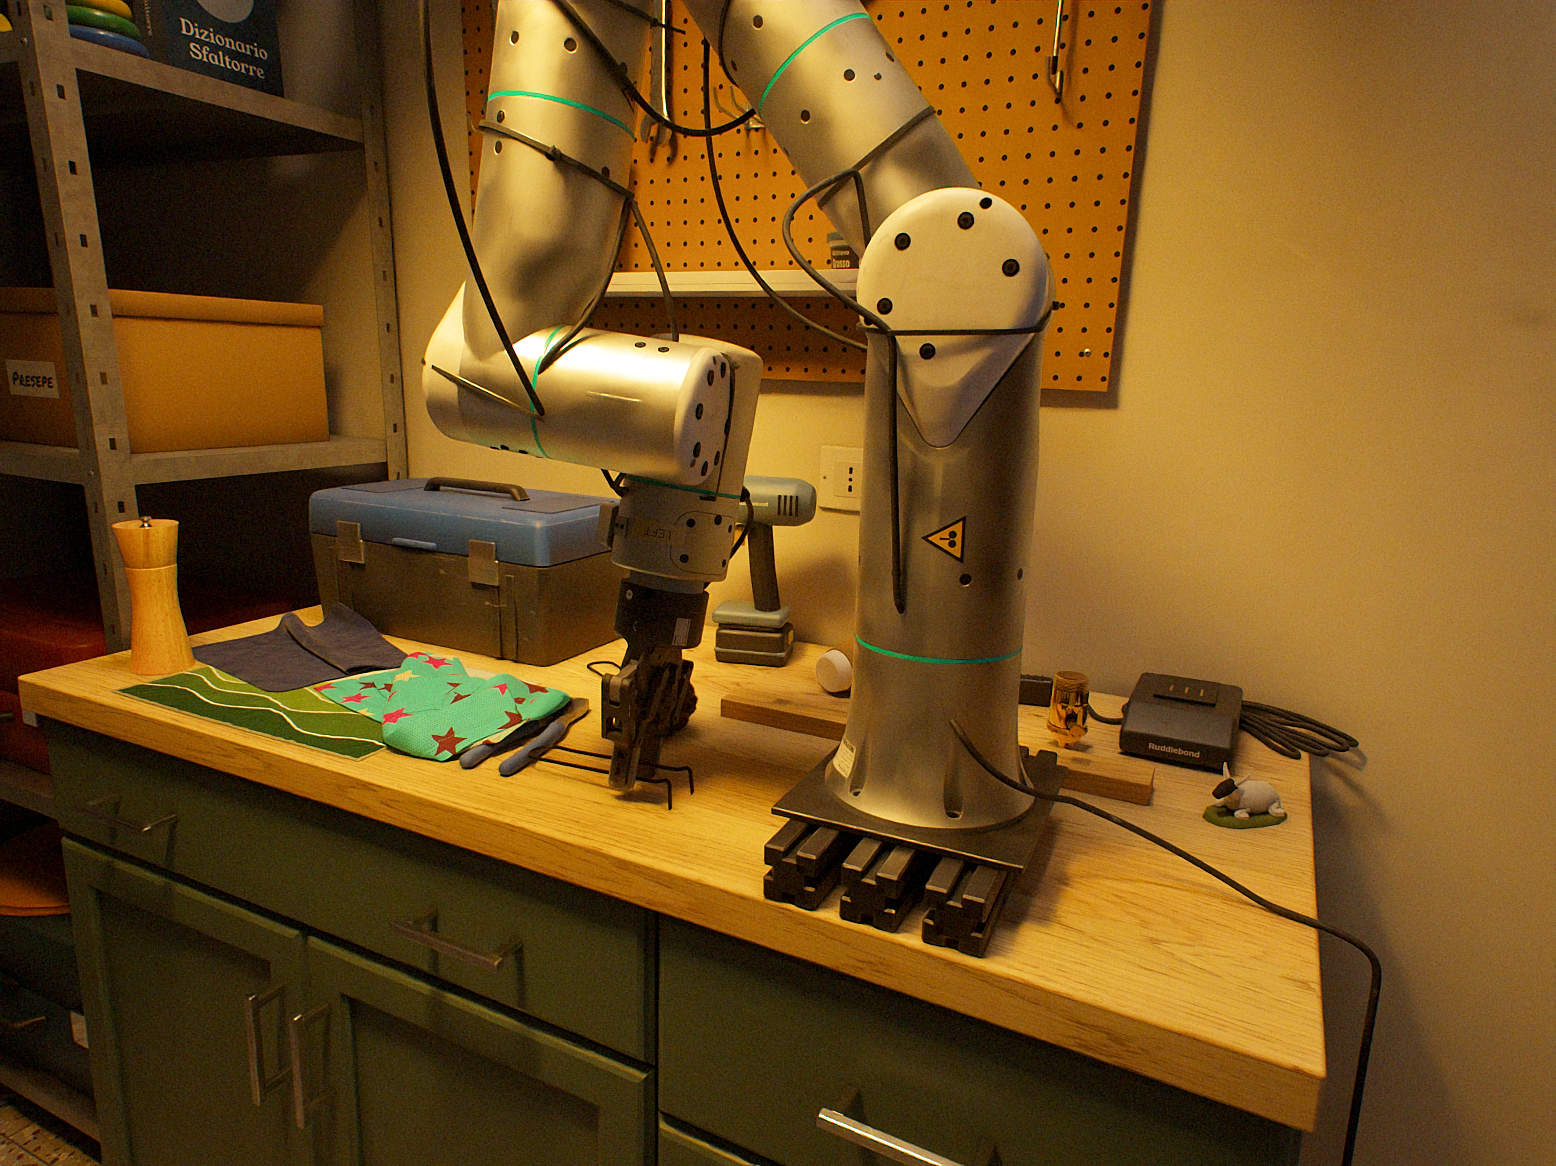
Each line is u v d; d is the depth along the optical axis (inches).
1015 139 41.13
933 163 27.15
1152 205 40.03
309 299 63.41
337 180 60.30
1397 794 40.07
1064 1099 24.15
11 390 52.81
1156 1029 22.24
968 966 24.14
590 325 52.77
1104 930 25.59
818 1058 27.40
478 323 26.98
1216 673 42.30
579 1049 31.97
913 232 23.68
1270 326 38.93
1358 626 39.53
